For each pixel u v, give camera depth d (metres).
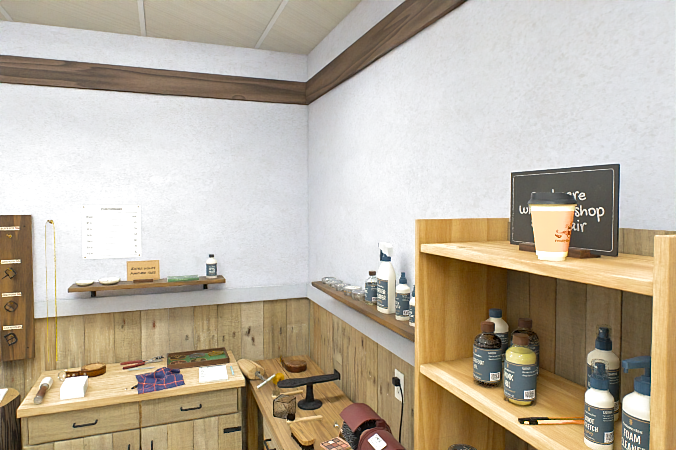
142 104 2.641
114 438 2.178
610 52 0.982
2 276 2.402
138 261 2.585
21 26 2.425
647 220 0.913
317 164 2.821
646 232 0.880
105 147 2.582
